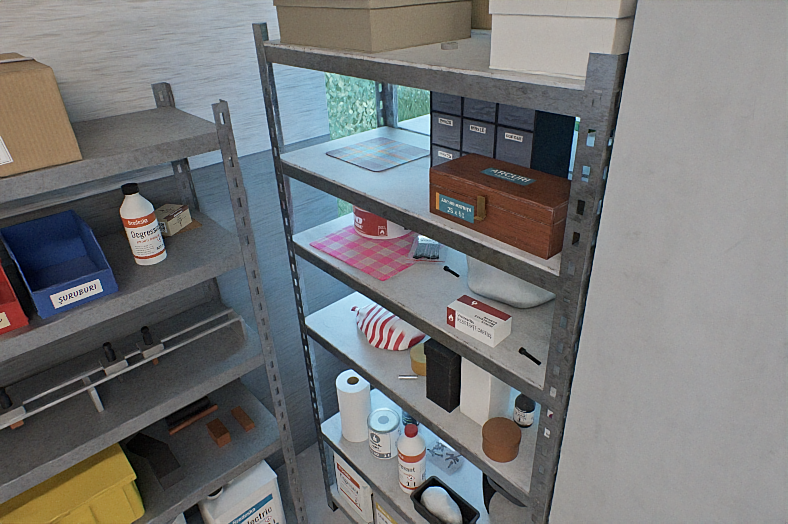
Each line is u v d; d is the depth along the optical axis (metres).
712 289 0.644
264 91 1.266
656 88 0.610
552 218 0.794
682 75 0.584
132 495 1.331
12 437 1.190
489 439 1.114
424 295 1.184
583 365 0.842
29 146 0.918
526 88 0.726
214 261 1.236
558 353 0.853
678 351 0.708
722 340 0.657
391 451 1.688
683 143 0.609
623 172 0.676
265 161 1.669
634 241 0.699
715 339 0.664
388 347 1.441
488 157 1.003
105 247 1.318
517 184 0.874
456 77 0.811
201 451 1.559
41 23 1.165
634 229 0.693
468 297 1.091
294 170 1.301
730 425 0.690
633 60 0.618
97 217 1.382
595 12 0.645
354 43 1.003
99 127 1.196
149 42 1.326
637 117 0.638
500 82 0.754
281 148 1.362
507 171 0.931
